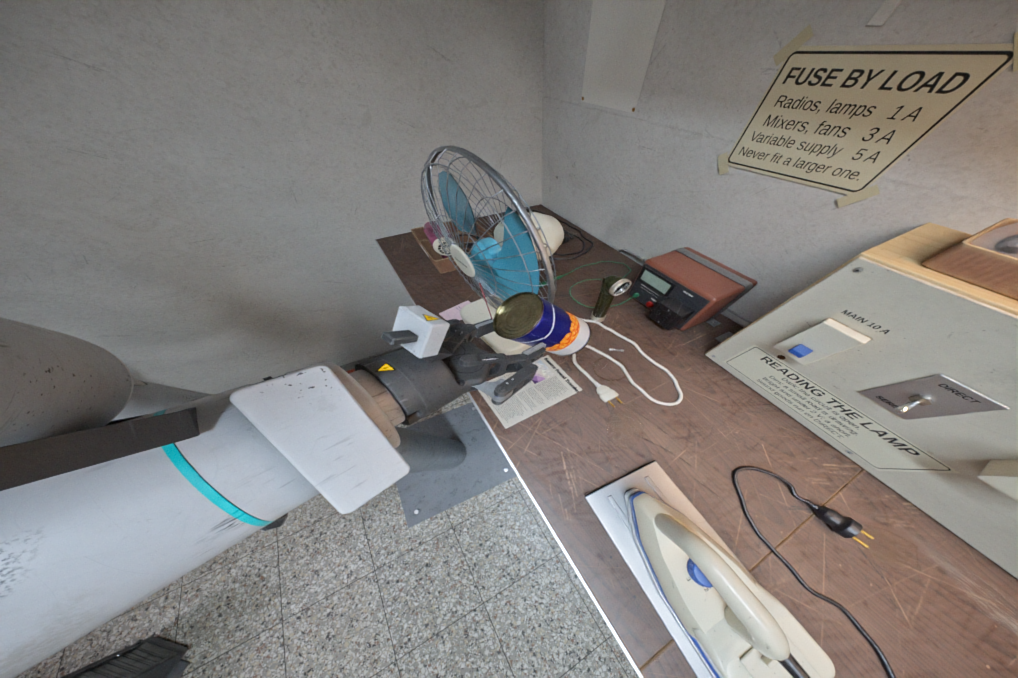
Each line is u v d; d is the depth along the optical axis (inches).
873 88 13.03
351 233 34.03
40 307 26.67
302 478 5.17
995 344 10.12
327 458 4.91
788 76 15.00
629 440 18.21
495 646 32.76
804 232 18.26
